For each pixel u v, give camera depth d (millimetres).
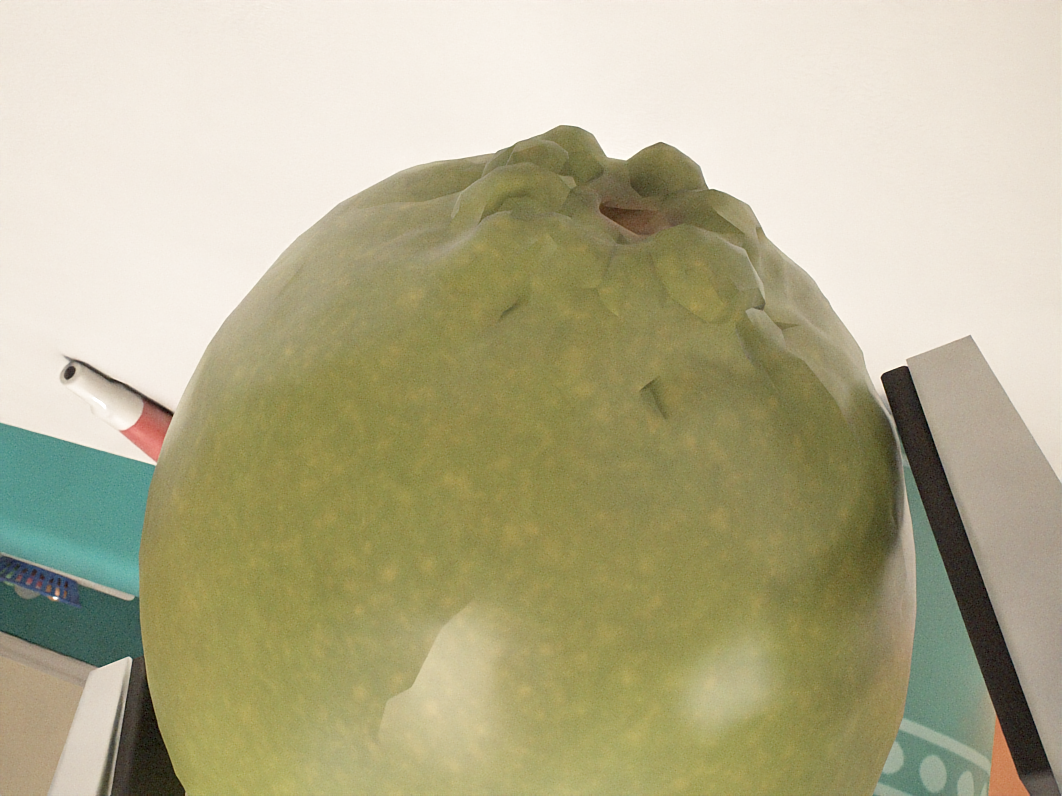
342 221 105
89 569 1238
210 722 102
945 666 281
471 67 216
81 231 380
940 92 181
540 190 96
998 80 174
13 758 3062
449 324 91
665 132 214
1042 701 81
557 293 90
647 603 86
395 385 91
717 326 91
